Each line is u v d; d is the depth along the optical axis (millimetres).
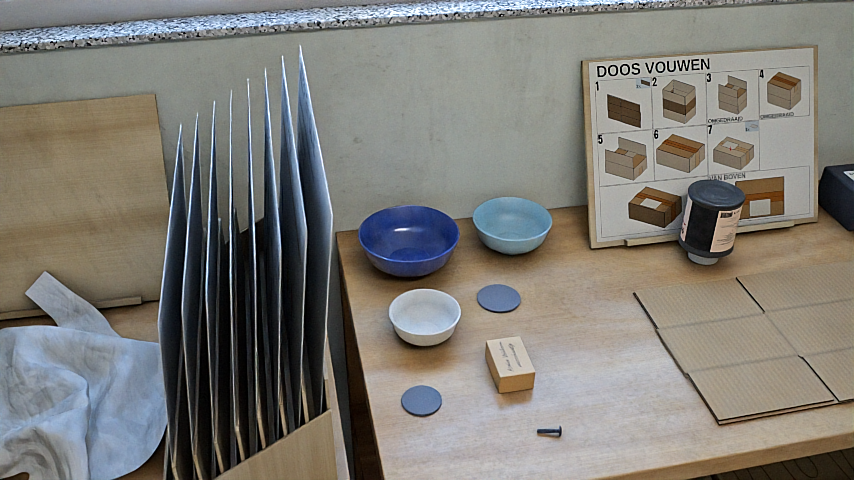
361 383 1536
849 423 1034
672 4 1270
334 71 1233
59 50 1128
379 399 1069
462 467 976
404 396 1068
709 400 1059
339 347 1555
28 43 1102
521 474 967
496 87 1305
